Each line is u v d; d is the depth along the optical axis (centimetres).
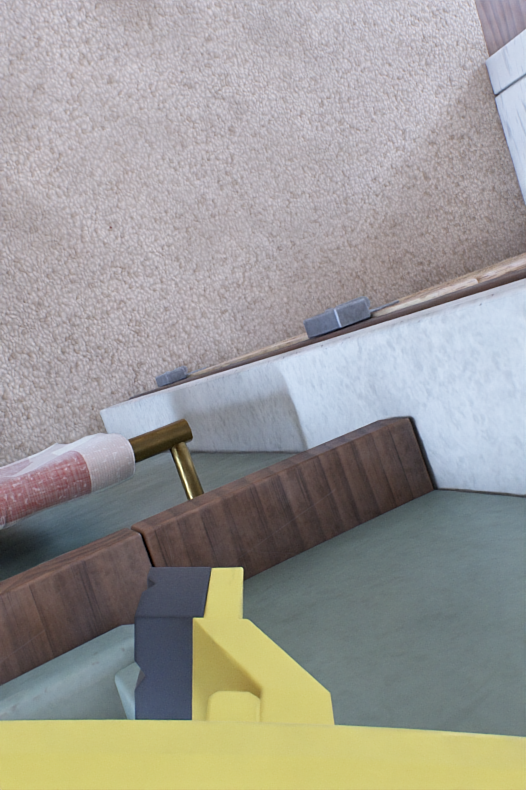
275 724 7.3
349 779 6.5
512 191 154.0
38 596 32.9
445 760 6.8
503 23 154.9
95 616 33.7
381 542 34.4
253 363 64.9
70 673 30.2
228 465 60.4
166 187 128.2
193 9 131.8
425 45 148.3
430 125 147.9
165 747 6.8
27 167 120.3
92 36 125.3
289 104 137.4
